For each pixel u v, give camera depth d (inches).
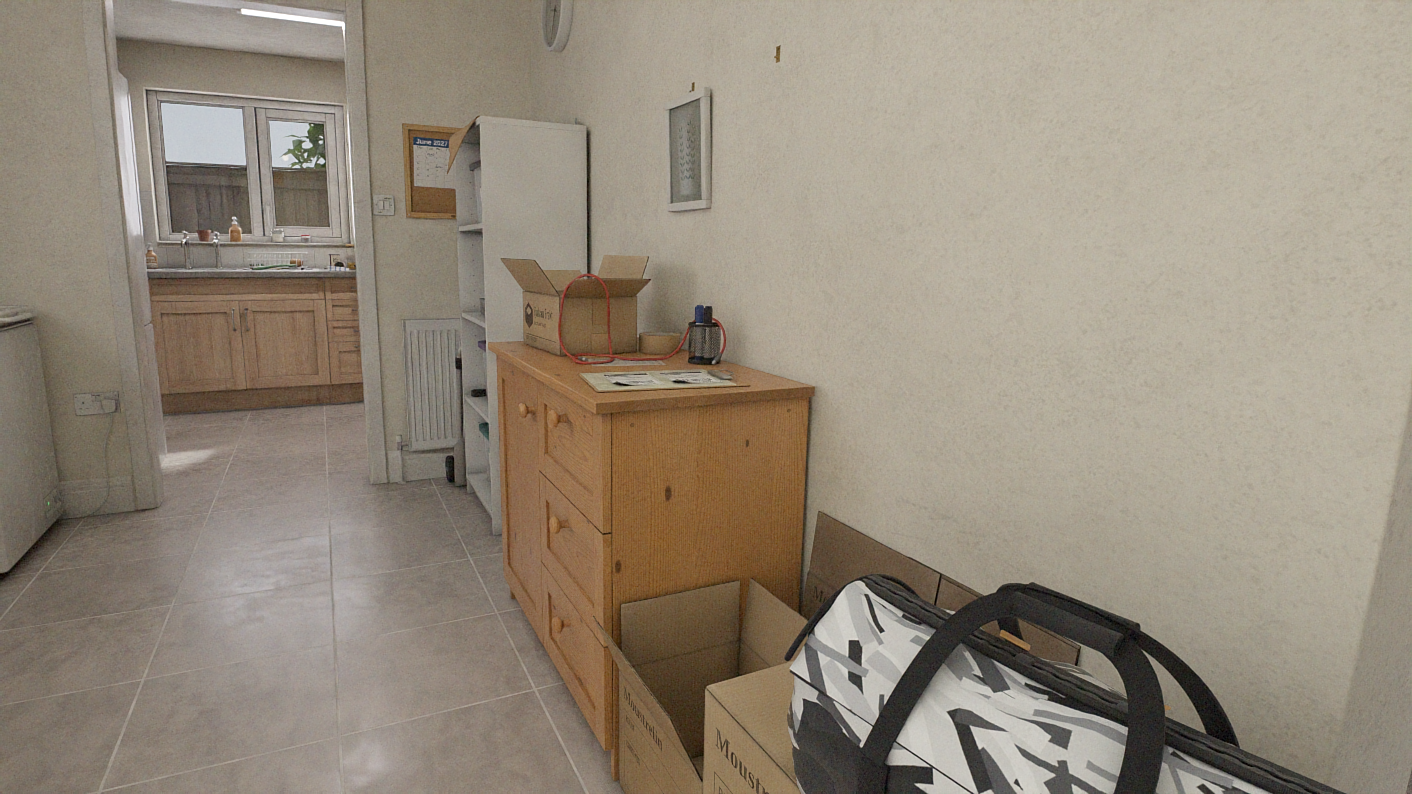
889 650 30.20
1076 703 25.46
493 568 98.88
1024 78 41.86
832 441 60.44
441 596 90.47
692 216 80.07
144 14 160.65
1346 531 29.54
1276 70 30.64
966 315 46.96
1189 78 33.84
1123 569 38.49
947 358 48.65
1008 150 43.21
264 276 183.34
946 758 25.96
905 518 53.22
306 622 83.15
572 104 113.74
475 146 120.11
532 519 75.80
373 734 64.18
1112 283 38.03
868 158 54.21
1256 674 32.92
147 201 188.60
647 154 89.64
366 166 123.44
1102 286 38.54
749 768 38.50
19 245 104.59
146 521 111.91
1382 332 28.07
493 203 102.23
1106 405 38.79
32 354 102.81
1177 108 34.44
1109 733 23.96
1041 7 40.51
